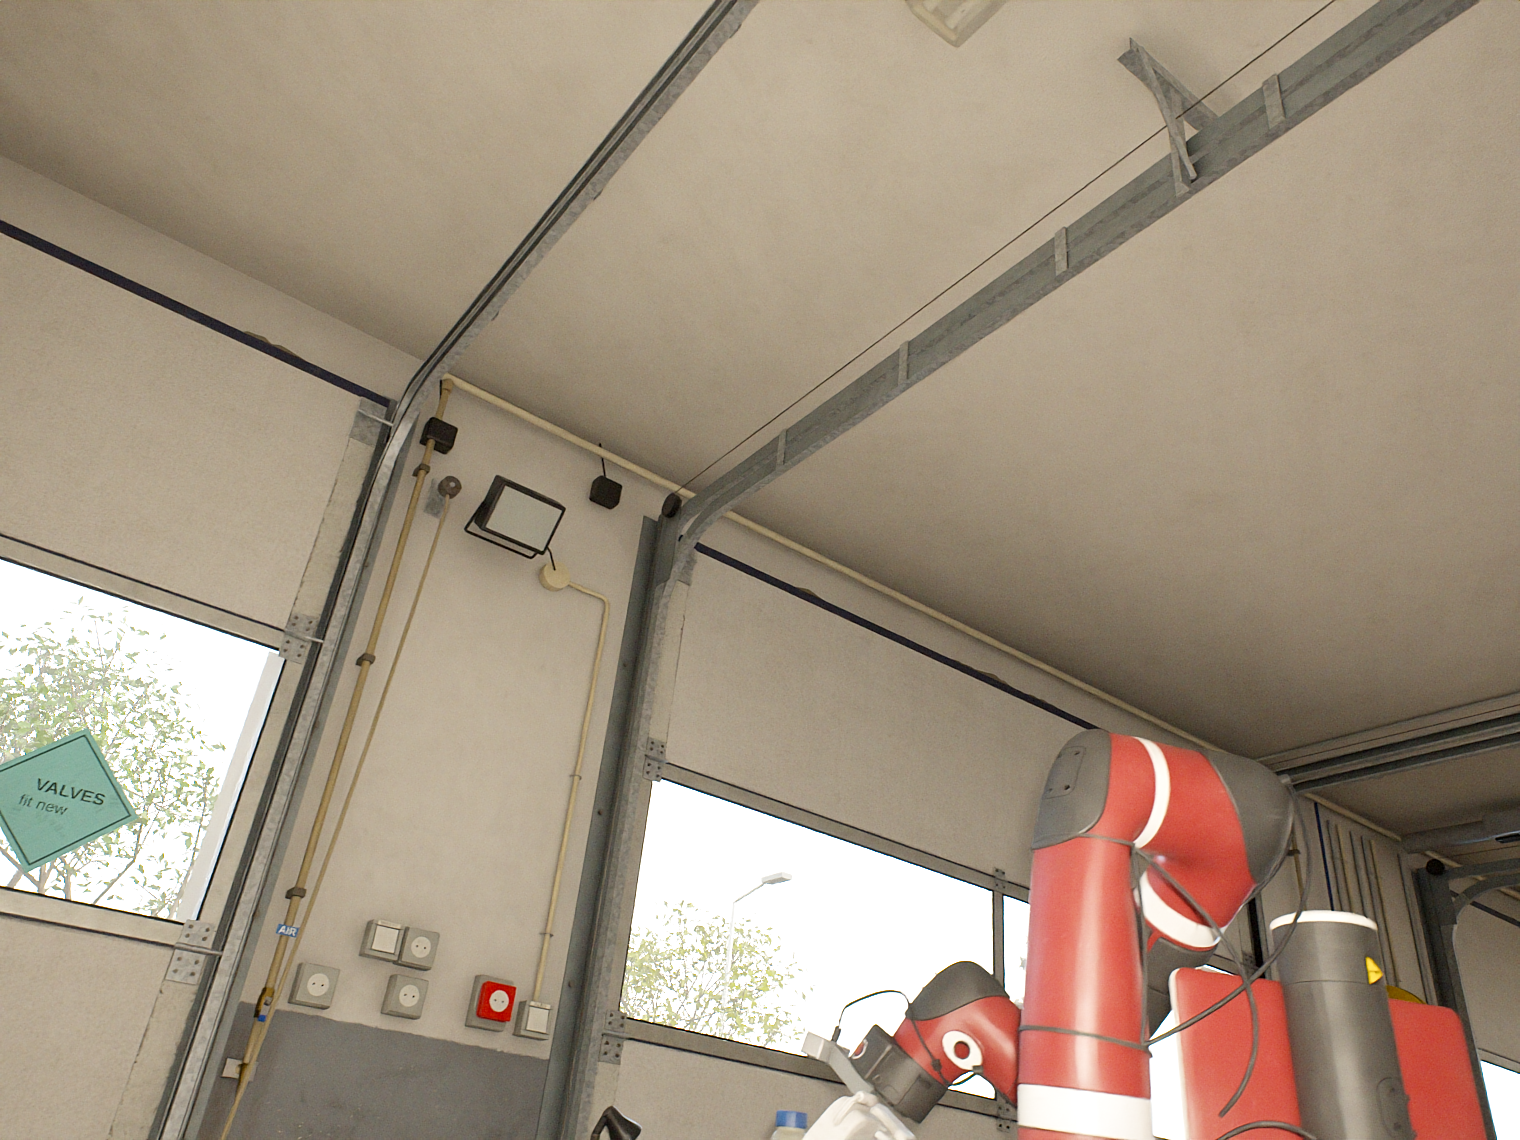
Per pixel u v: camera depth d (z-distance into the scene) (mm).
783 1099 3374
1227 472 3709
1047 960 986
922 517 4093
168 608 2841
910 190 2862
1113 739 1070
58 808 2568
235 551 2988
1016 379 3421
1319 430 3493
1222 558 4138
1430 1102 969
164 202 3145
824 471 3911
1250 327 3155
